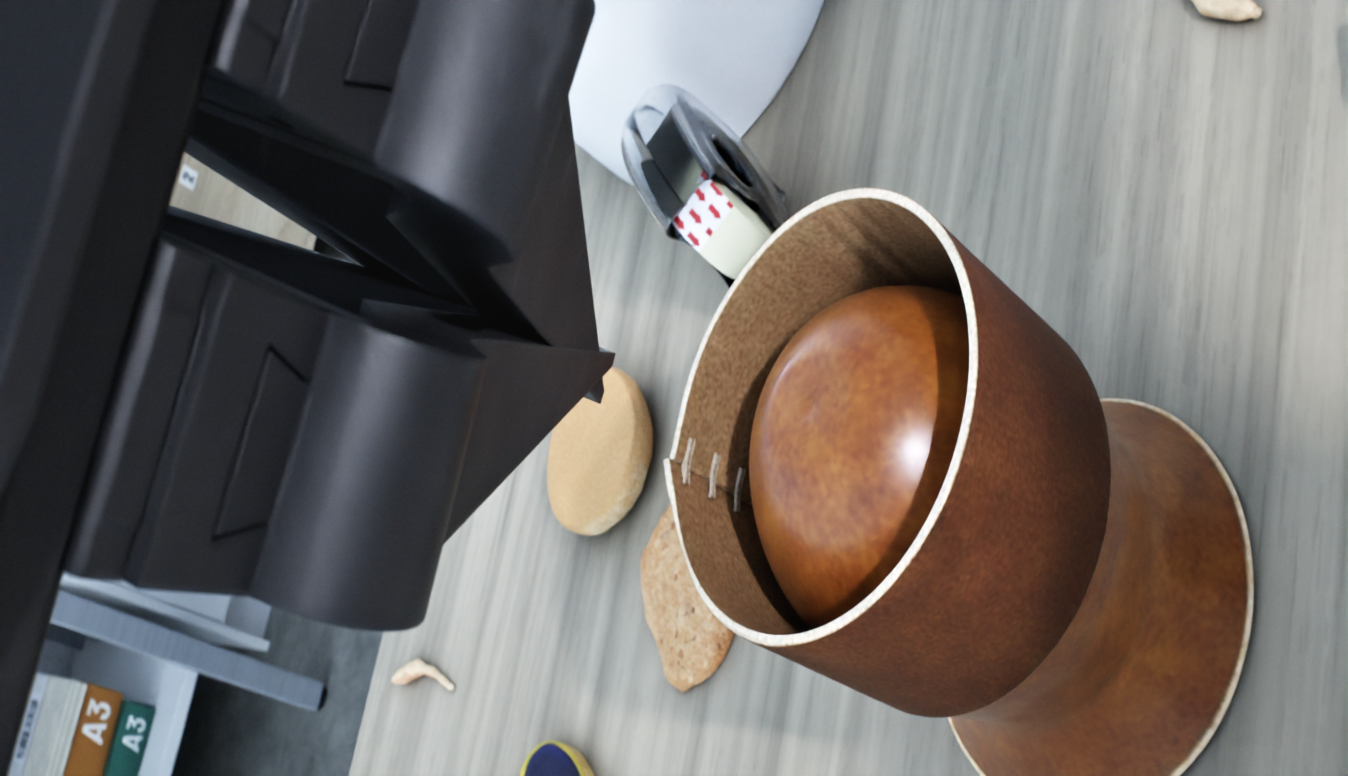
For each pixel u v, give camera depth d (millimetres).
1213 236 388
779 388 309
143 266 89
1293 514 349
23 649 87
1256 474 359
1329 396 351
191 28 88
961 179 462
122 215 86
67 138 65
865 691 313
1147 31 426
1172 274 394
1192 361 382
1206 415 374
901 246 325
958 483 268
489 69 107
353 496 106
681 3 507
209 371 95
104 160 67
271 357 100
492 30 107
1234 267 381
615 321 578
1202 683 343
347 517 105
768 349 345
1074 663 320
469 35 106
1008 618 294
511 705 551
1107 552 313
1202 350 380
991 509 277
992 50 470
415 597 111
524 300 138
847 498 290
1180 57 414
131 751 2297
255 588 105
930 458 287
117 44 66
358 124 103
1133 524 327
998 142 456
